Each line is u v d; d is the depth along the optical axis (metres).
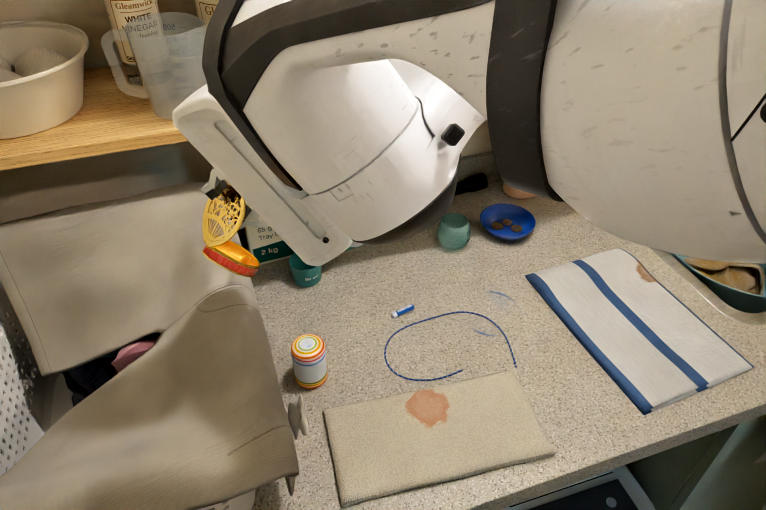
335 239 0.563
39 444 0.644
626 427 0.841
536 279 1.055
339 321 0.994
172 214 0.827
